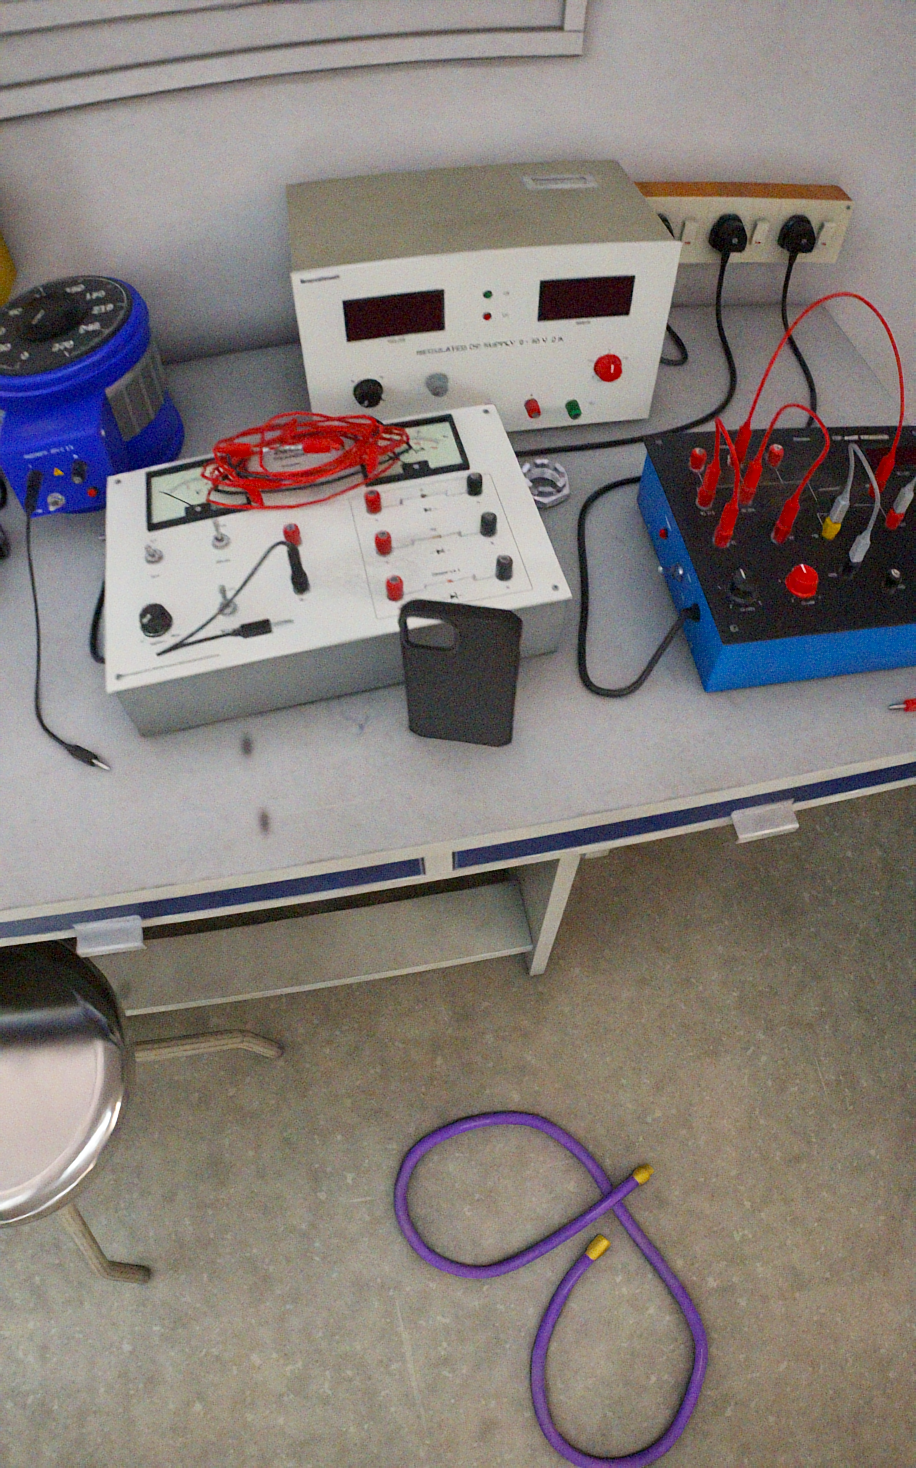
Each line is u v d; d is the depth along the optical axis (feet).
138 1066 3.958
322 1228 3.615
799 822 4.664
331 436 2.231
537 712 2.185
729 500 2.209
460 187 2.320
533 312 2.298
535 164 2.413
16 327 2.183
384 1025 4.104
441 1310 3.441
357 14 2.034
